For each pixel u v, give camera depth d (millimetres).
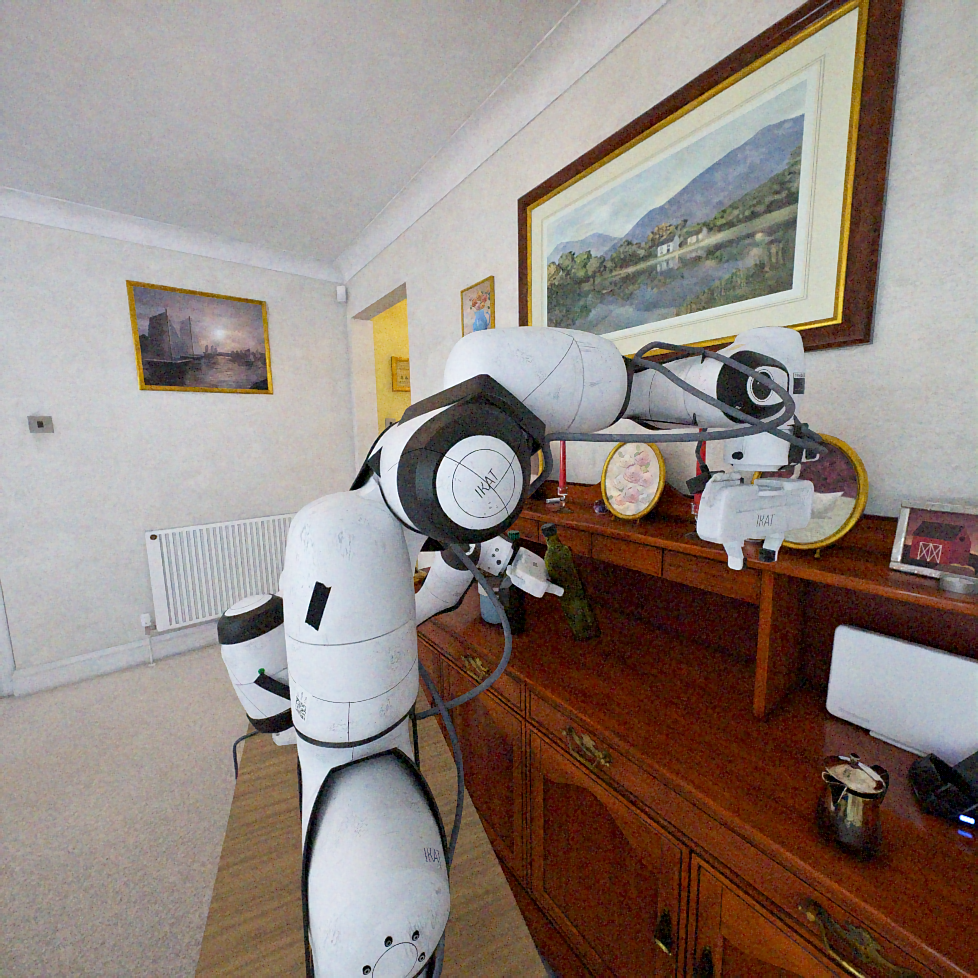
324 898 290
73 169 1809
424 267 2095
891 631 789
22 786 1602
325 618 311
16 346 2053
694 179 1028
